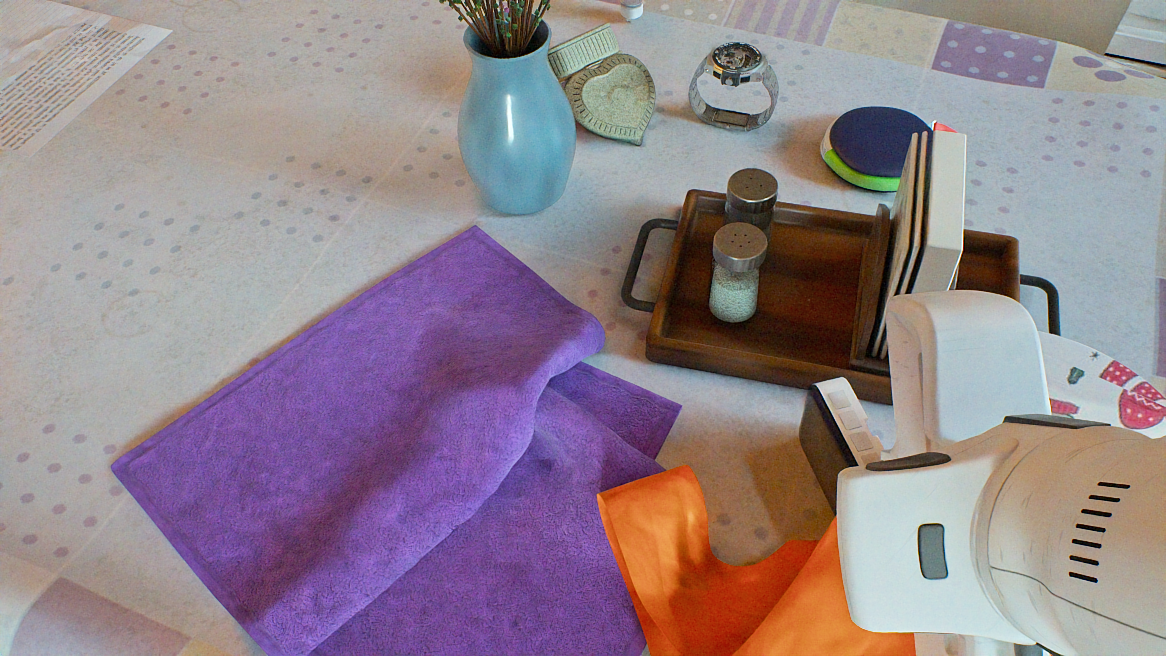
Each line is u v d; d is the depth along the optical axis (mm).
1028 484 372
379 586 637
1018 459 385
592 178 887
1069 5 1212
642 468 668
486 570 648
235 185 894
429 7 1062
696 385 742
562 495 675
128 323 795
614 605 631
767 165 892
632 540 604
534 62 757
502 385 693
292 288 814
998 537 376
